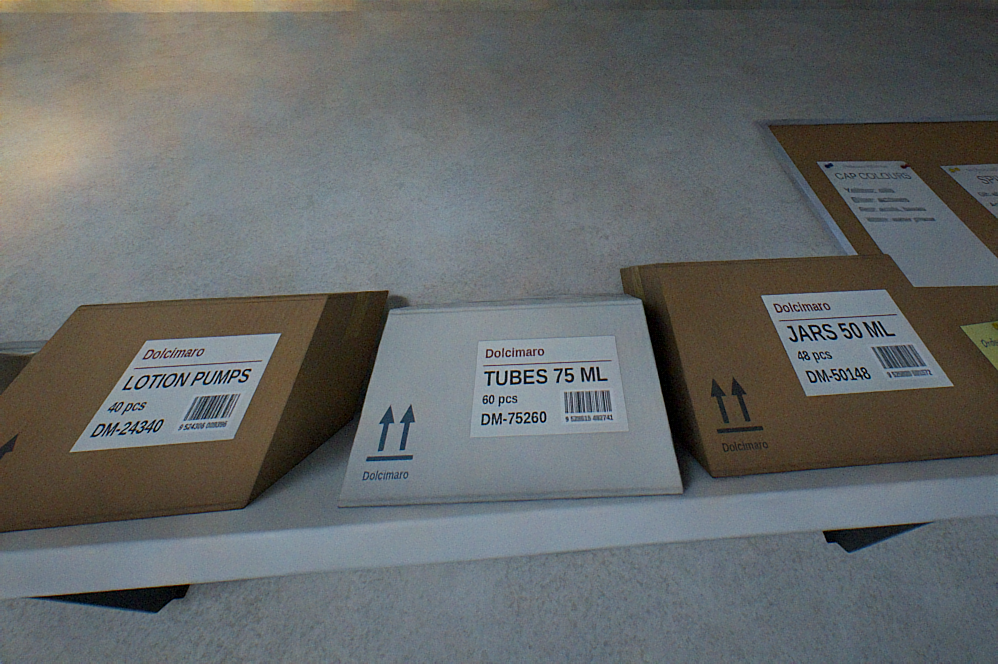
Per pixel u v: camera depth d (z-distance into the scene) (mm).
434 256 588
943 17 1270
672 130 818
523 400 286
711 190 697
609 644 324
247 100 864
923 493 245
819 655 322
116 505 248
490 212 650
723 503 239
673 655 321
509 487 251
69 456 264
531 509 237
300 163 725
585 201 672
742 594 346
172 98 863
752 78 974
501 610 336
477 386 294
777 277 376
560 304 338
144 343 317
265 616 331
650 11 1257
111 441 271
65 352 309
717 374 311
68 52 997
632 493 246
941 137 806
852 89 946
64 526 241
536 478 254
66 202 648
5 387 322
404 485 254
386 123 815
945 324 519
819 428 286
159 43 1041
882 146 781
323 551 221
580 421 275
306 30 1112
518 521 231
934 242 614
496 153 755
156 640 321
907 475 257
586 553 363
